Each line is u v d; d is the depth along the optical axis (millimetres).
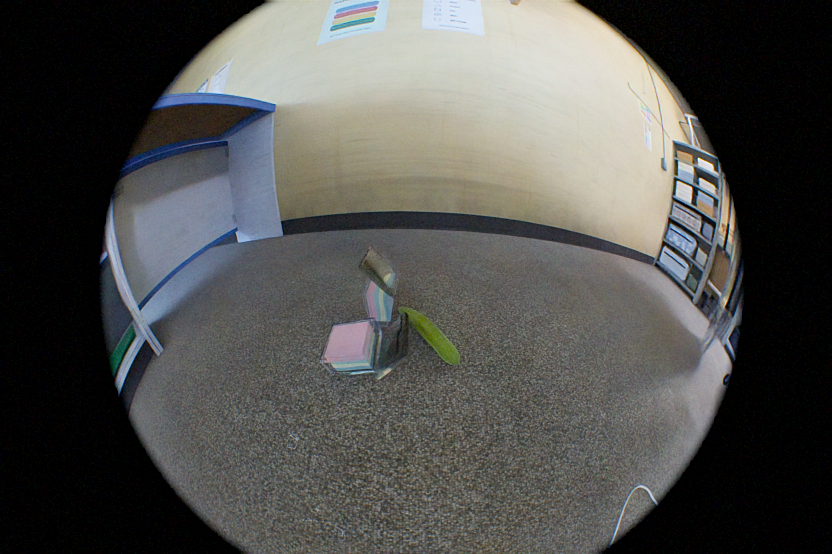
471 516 111
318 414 240
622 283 654
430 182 921
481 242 922
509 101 627
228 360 273
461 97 645
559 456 164
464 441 221
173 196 290
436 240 911
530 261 768
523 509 103
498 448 204
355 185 917
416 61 511
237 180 761
